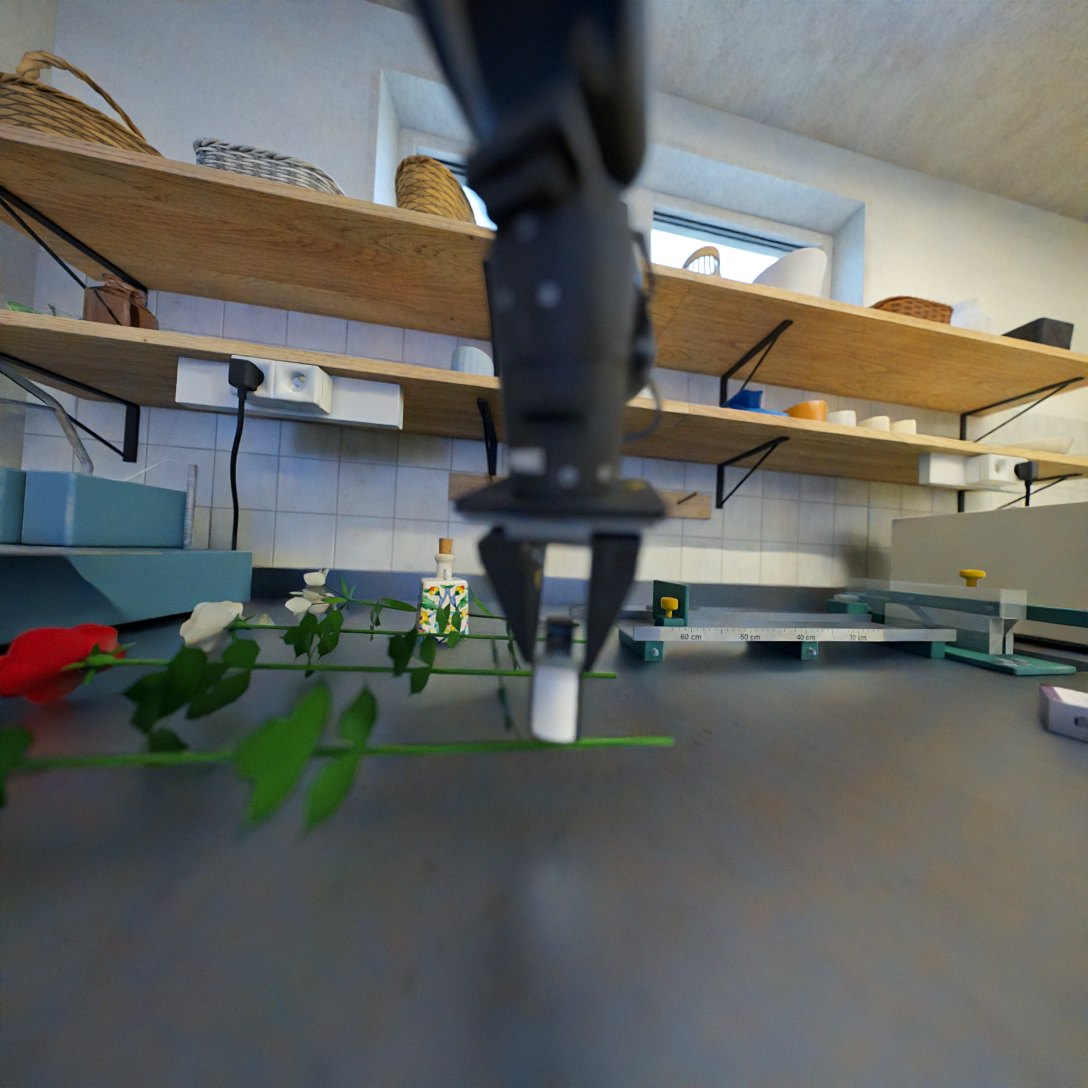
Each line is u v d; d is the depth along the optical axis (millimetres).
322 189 485
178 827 126
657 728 216
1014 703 287
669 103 811
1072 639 500
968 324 756
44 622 308
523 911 102
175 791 143
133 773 153
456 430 666
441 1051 73
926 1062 75
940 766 189
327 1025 76
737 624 452
